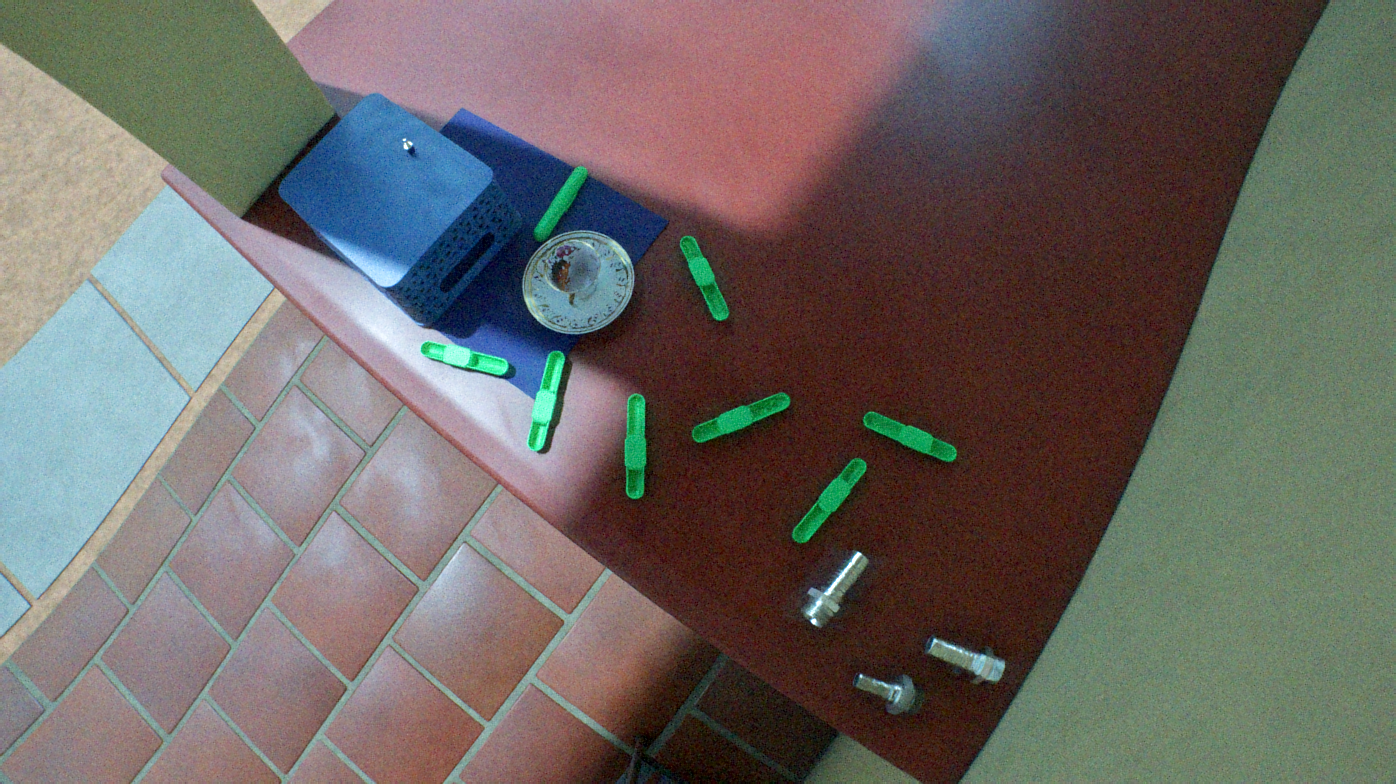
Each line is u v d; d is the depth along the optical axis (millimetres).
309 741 1061
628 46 896
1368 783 308
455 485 1192
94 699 1072
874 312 784
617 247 780
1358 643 348
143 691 1077
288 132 812
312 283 803
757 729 1076
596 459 741
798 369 766
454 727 1076
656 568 709
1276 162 789
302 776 1042
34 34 497
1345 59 789
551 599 1139
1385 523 377
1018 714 639
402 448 1210
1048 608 689
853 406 754
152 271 1324
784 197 825
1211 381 668
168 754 1046
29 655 1095
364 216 695
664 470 737
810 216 818
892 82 877
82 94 549
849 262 801
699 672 1104
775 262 802
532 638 1120
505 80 883
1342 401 464
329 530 1168
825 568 707
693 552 714
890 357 769
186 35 598
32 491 1185
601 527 721
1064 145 853
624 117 860
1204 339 734
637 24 908
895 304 787
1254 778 352
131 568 1142
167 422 1226
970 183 833
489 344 774
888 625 690
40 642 1101
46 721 1062
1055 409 751
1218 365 671
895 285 793
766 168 837
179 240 1345
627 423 738
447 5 930
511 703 1091
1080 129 862
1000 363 766
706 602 699
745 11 914
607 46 896
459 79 886
